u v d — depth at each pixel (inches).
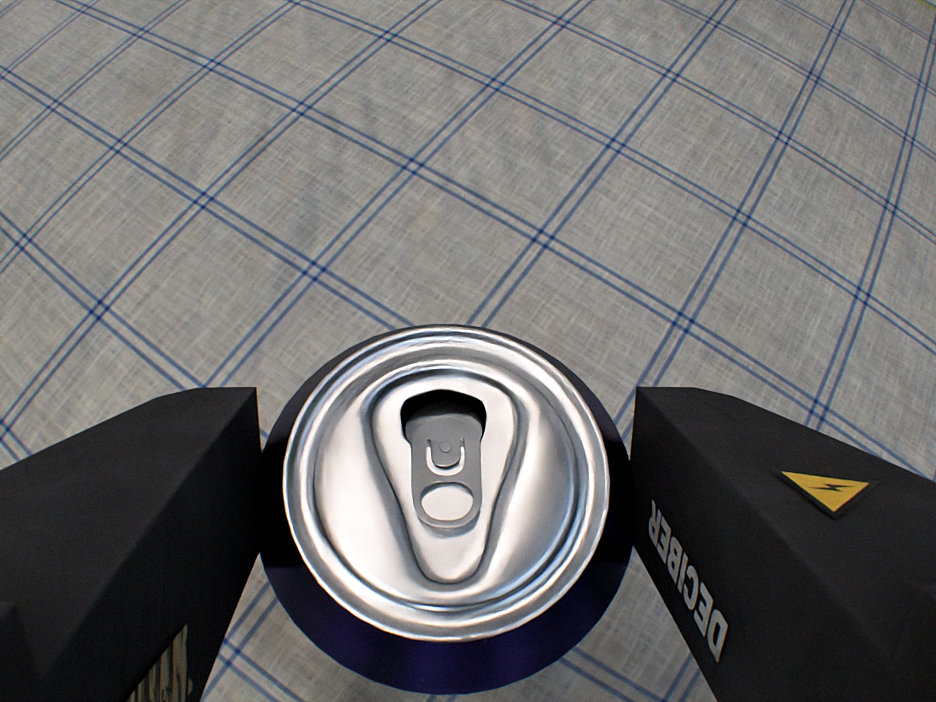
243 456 3.85
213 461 3.27
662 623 7.88
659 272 9.91
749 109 11.53
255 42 11.74
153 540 2.43
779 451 3.26
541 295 9.66
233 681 7.36
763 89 11.82
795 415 9.07
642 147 10.93
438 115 11.01
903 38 13.25
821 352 9.50
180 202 10.12
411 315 9.44
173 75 11.36
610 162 10.75
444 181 10.42
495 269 9.80
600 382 9.15
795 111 11.63
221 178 10.33
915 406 9.21
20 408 8.60
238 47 11.68
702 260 10.05
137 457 3.04
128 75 11.38
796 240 10.33
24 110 11.05
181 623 2.66
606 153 10.82
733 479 2.93
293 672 7.47
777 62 12.23
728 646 2.79
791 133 11.36
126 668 2.05
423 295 9.58
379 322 9.38
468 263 9.82
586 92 11.41
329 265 9.72
